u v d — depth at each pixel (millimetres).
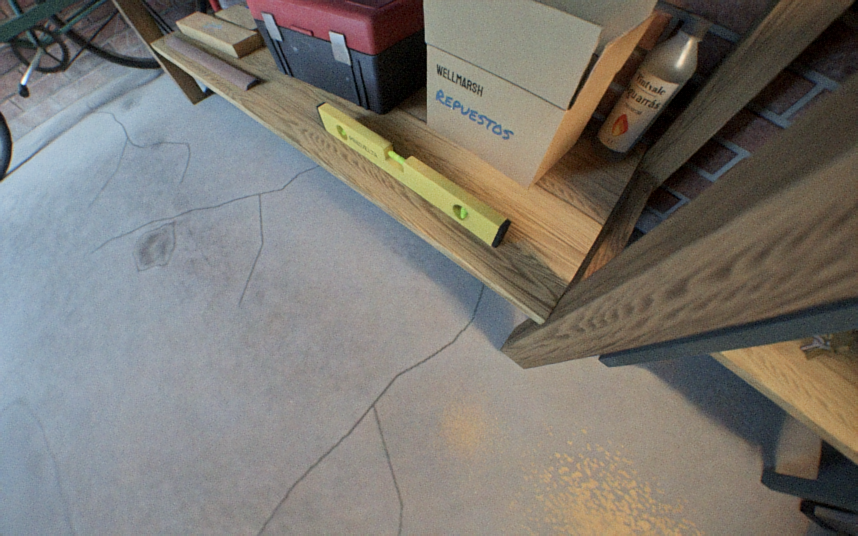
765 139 405
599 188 461
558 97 304
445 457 488
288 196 749
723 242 129
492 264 392
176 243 680
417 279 643
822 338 316
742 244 123
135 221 713
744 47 300
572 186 461
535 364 483
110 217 720
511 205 439
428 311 610
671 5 373
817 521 407
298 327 589
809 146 95
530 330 417
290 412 515
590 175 474
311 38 461
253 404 518
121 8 633
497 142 428
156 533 412
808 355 316
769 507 435
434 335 587
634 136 430
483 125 423
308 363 557
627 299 210
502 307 616
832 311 198
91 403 501
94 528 404
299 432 500
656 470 473
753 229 114
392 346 576
